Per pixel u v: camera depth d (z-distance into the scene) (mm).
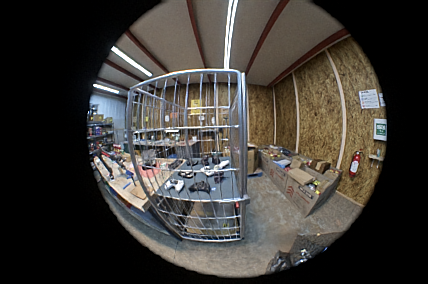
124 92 1354
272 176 1589
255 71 2084
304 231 329
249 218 776
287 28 589
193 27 558
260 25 660
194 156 2225
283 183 1203
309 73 1309
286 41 888
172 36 625
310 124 1548
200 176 619
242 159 313
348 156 612
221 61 1636
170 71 1604
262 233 509
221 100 2769
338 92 763
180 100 2516
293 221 561
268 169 1785
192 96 2584
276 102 2884
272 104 3108
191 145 1966
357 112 449
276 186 1397
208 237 383
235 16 513
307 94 1529
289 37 771
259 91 2981
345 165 636
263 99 3028
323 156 1170
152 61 972
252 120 3004
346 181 508
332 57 581
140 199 235
